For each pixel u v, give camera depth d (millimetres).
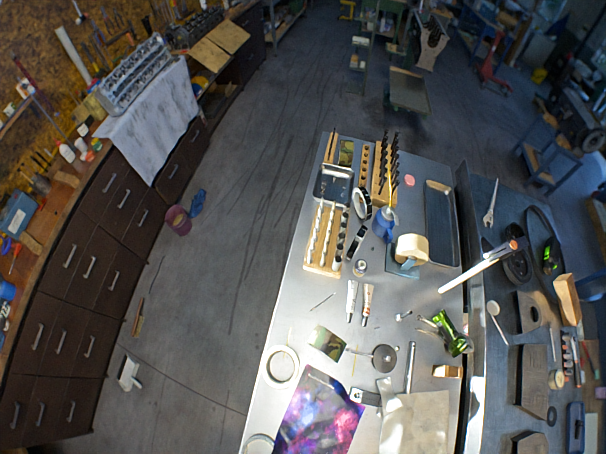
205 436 1112
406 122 2348
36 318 676
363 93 2511
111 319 1223
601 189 1850
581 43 2699
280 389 528
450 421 508
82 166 915
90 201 976
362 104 2461
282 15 3387
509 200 846
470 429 476
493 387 528
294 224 1764
